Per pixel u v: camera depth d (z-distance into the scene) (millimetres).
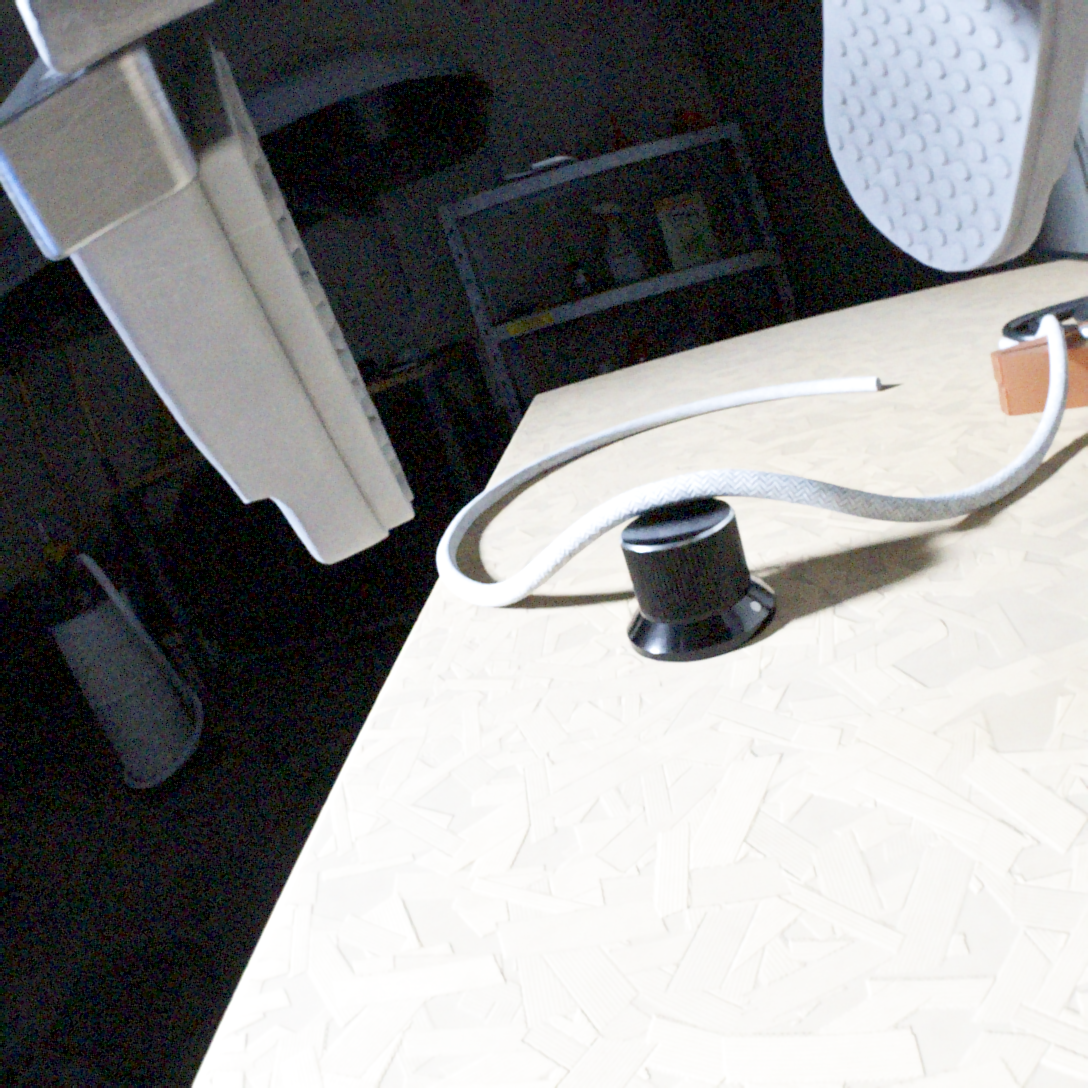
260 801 1755
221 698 2330
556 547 160
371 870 108
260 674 2559
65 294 1724
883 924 69
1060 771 77
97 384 2636
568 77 2141
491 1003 77
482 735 137
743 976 70
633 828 100
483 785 122
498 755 129
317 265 2423
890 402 243
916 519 143
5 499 2790
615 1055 66
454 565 216
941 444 192
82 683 1840
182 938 1298
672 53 2079
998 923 62
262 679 2510
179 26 2126
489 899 95
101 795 2005
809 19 1063
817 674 119
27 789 2183
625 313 2395
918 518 143
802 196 1617
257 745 2051
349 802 128
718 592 136
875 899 73
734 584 138
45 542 1919
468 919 93
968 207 83
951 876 71
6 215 2400
